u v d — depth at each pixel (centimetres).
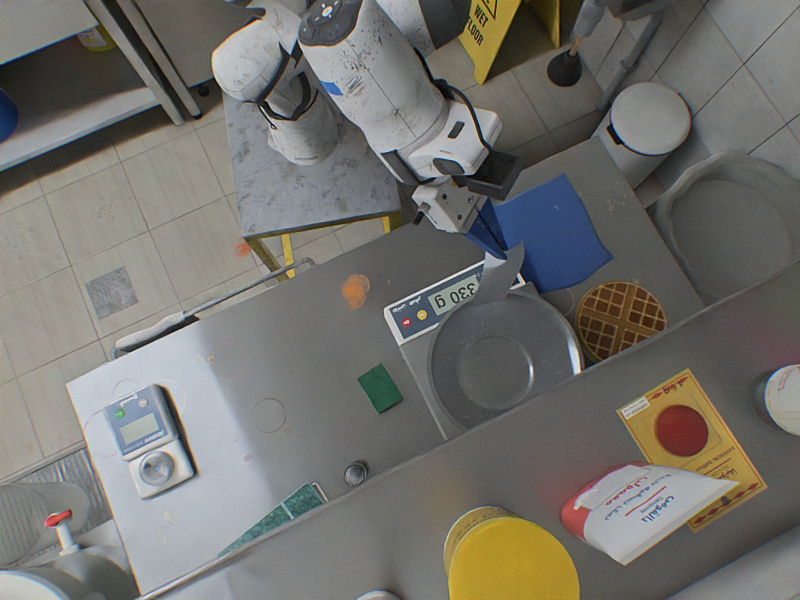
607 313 111.2
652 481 45.2
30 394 196.8
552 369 99.1
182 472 106.1
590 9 170.6
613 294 112.1
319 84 56.8
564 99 221.2
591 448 55.3
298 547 53.4
